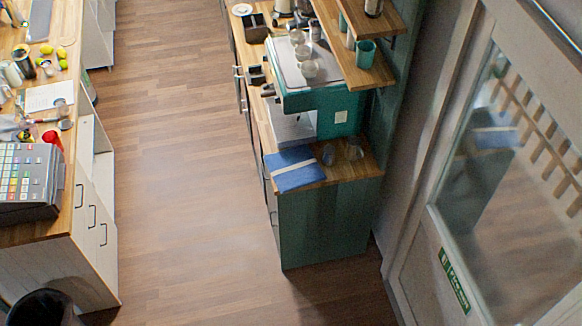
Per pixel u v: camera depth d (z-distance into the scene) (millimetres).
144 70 4315
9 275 2444
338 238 2946
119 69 4325
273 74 2382
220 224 3333
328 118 2399
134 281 3080
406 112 2309
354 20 1843
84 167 3018
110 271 2875
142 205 3433
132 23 4739
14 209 2192
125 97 4105
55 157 2400
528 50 1287
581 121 1147
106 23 4446
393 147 2578
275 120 2559
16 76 2809
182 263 3155
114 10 4702
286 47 2432
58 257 2418
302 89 2244
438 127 1941
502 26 1379
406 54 1868
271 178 2430
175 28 4685
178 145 3774
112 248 3015
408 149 2365
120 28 4692
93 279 2662
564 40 1197
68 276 2579
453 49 1675
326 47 2430
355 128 2508
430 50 1942
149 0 4976
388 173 2739
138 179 3574
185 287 3053
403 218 2496
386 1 1918
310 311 2952
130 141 3802
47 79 2893
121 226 3329
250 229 3307
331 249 3040
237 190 3507
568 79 1163
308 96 2247
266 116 2693
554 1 1224
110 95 4122
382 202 2945
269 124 2656
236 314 2943
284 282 3069
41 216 2262
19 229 2259
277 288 3044
